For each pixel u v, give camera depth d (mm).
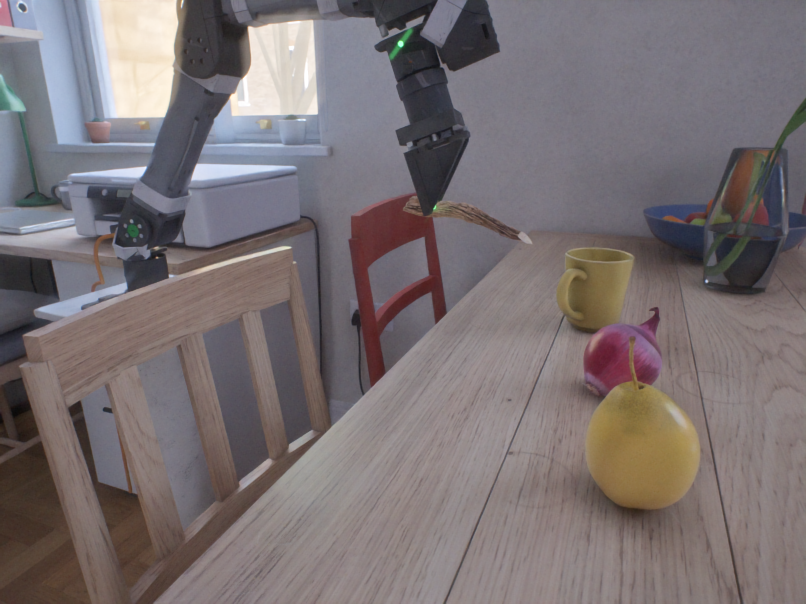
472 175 1469
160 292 595
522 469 453
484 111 1409
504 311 824
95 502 503
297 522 396
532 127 1375
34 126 2054
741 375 612
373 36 1464
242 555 367
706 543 372
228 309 694
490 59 1367
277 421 774
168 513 604
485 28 666
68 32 2020
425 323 1654
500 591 336
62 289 1370
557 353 675
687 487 380
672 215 1230
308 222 1623
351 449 483
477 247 1522
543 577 346
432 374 623
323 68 1545
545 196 1412
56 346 477
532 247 1228
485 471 451
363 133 1555
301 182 1679
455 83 1417
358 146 1572
